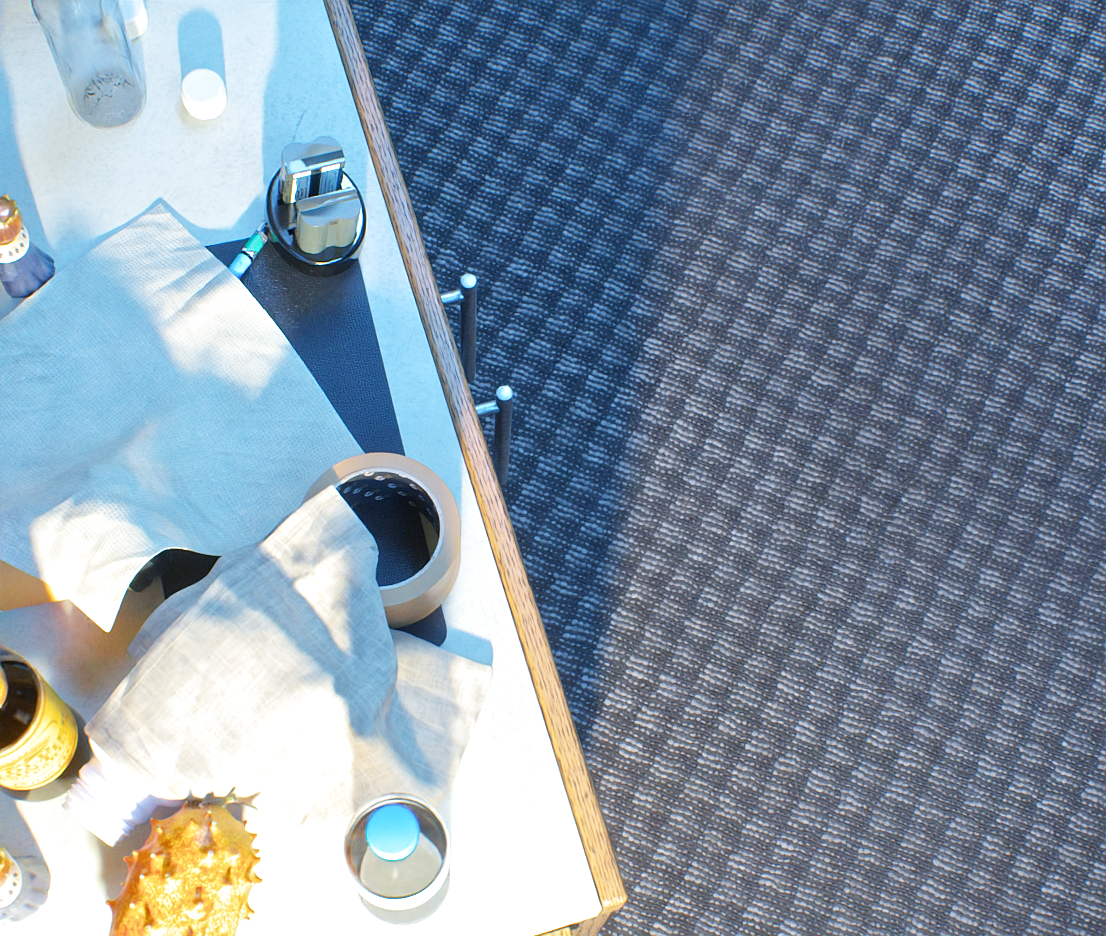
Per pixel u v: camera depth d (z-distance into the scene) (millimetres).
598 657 1851
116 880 1000
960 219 2074
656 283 2019
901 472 1949
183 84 1174
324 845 1014
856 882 1779
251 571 1010
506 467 1333
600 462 1933
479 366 1967
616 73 2121
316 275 1141
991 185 2094
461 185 2052
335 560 1014
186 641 972
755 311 2013
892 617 1886
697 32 2150
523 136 2081
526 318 1993
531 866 1016
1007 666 1873
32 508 1013
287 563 1022
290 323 1133
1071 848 1805
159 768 954
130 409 1103
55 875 999
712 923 1756
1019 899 1782
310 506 1027
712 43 2146
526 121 2089
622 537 1902
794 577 1896
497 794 1031
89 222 1154
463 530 1090
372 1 2139
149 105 1189
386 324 1139
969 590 1902
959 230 2068
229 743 966
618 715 1829
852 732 1836
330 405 1112
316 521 1025
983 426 1976
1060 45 2174
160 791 957
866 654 1869
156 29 1212
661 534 1906
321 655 998
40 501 1015
